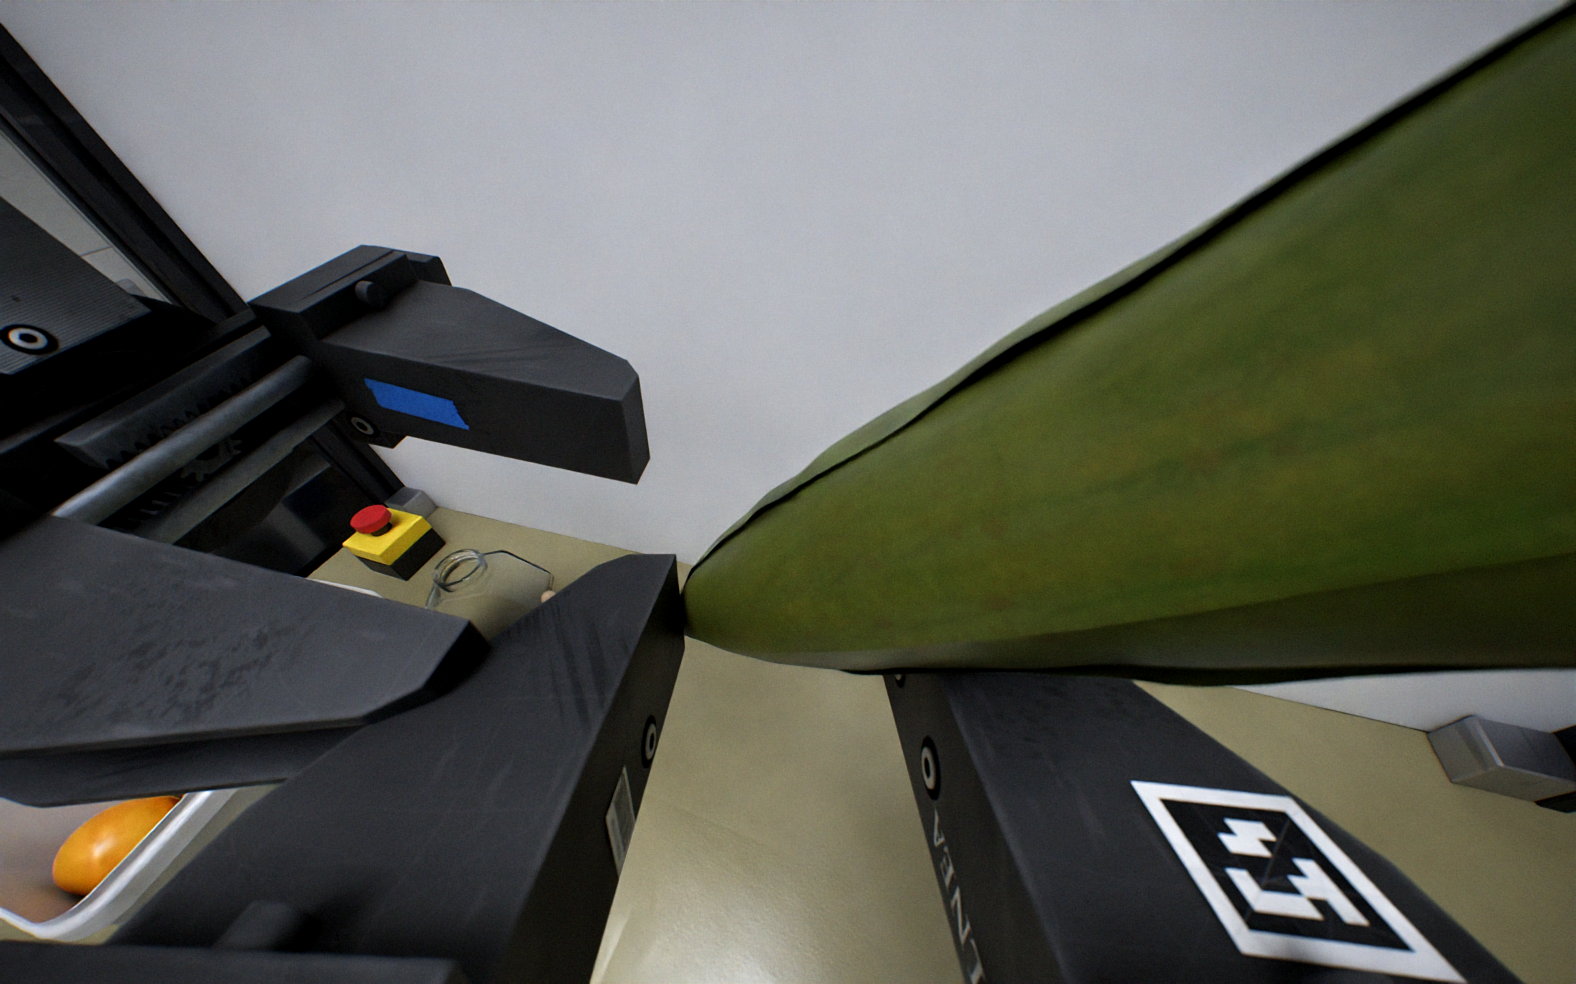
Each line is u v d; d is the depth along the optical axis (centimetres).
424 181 32.4
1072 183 21.1
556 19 23.4
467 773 5.3
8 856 35.9
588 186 28.7
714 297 31.0
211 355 10.2
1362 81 16.6
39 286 7.9
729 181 25.9
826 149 23.3
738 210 26.7
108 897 30.4
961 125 21.0
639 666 7.4
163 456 9.0
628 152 26.6
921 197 23.4
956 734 5.8
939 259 25.0
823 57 21.0
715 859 35.9
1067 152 20.5
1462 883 30.1
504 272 35.5
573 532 61.1
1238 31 16.8
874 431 5.4
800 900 33.6
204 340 10.3
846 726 41.4
